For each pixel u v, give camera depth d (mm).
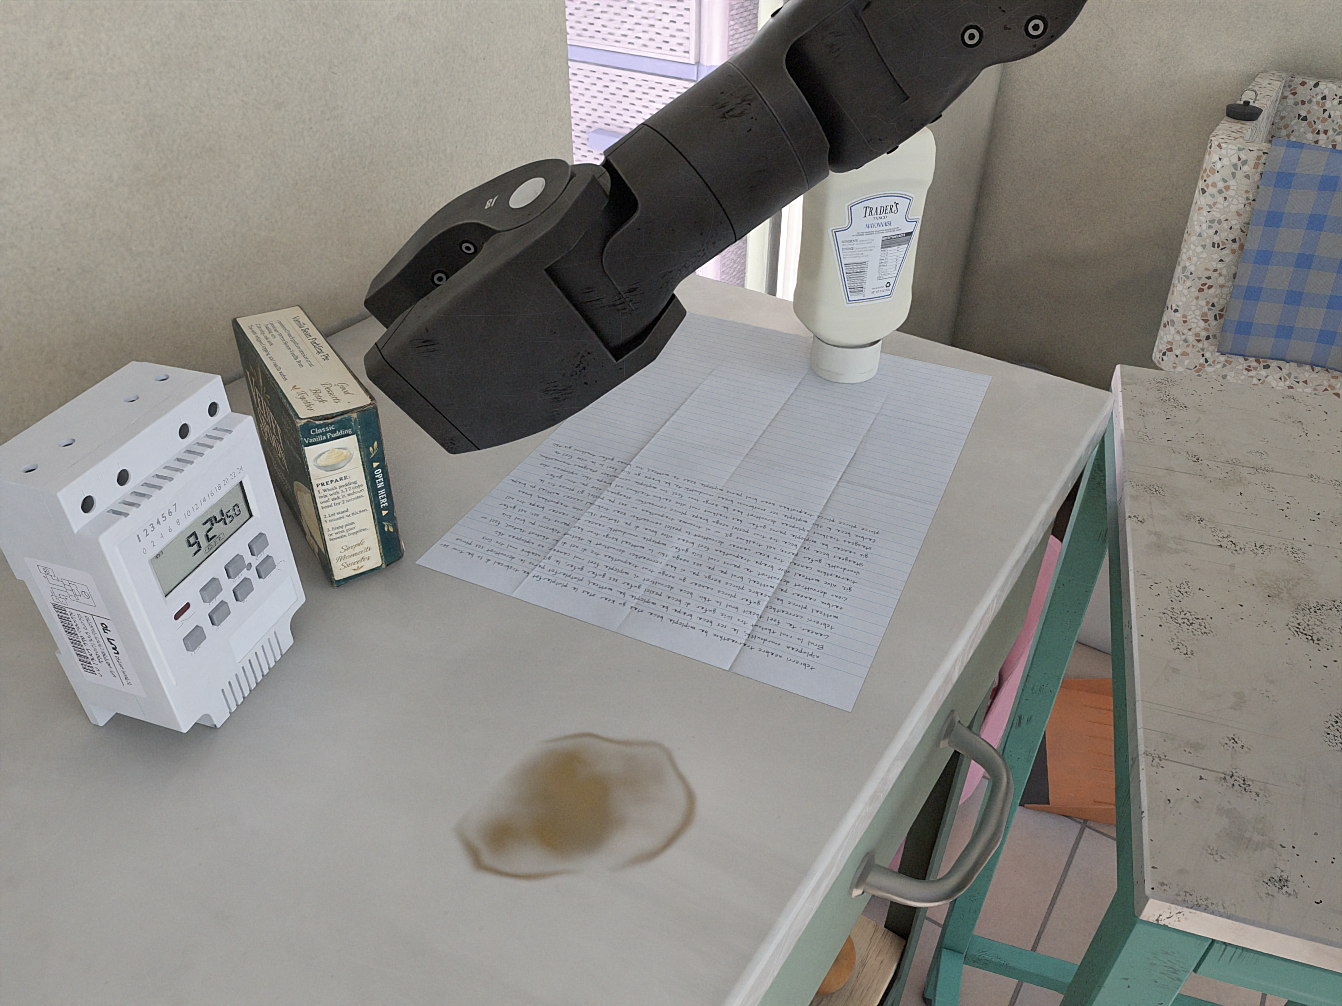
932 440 543
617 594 438
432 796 351
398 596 437
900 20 378
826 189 516
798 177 411
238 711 382
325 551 428
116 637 332
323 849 333
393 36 616
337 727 376
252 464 364
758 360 615
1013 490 505
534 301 399
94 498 309
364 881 323
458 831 339
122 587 315
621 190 454
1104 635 1576
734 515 486
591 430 548
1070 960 1174
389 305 450
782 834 339
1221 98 1478
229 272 577
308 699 387
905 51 385
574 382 431
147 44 493
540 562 456
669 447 535
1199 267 1196
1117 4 1495
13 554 322
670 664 404
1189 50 1471
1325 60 1381
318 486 408
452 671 400
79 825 339
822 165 413
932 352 627
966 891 982
